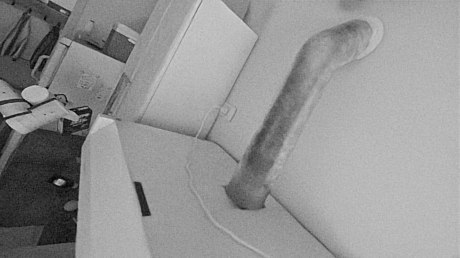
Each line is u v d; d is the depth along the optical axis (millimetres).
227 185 593
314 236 566
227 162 790
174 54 811
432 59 521
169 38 855
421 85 518
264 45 1007
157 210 356
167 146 646
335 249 523
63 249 886
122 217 334
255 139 538
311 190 614
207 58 907
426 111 494
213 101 1008
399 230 455
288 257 414
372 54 630
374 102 579
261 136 526
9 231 866
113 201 367
